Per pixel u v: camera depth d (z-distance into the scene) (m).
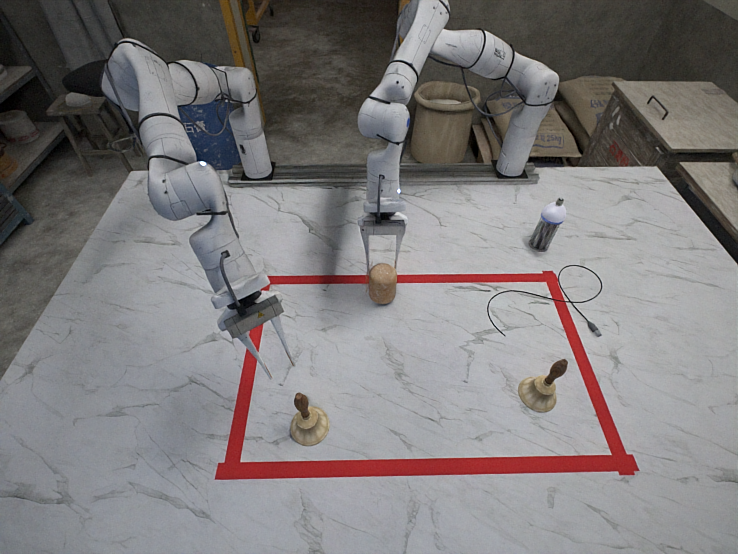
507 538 0.686
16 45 2.391
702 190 1.362
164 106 0.633
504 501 0.723
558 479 0.747
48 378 0.873
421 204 1.261
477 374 0.884
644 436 0.799
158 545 0.677
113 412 0.825
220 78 1.049
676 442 0.791
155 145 0.589
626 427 0.810
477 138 2.685
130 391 0.855
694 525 0.700
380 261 1.102
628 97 1.747
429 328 0.962
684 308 1.003
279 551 0.673
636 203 1.269
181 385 0.864
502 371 0.889
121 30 2.348
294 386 0.864
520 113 1.138
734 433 0.803
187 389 0.858
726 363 0.905
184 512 0.709
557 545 0.680
